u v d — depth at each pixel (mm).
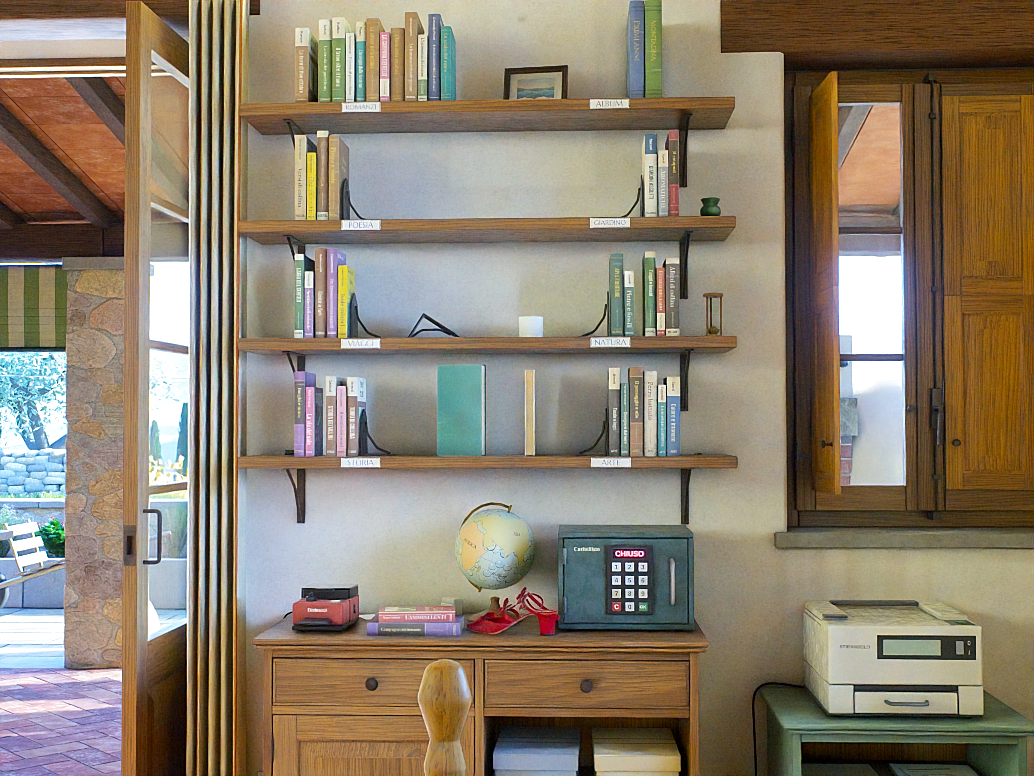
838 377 3528
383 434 3740
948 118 3820
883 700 3229
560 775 3279
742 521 3682
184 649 3890
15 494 23655
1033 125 3807
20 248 7300
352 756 3260
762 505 3680
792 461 3872
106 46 4101
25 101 5891
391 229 3502
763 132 3709
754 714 3611
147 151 3603
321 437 3631
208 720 3665
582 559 3363
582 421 3712
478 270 3739
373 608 3727
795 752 3213
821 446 3549
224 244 3646
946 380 3799
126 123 3551
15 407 27820
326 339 3503
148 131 3611
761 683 3667
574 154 3734
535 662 3239
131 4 3559
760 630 3671
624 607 3347
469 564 3478
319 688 3267
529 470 3716
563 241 3714
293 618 3366
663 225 3466
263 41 3788
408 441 3735
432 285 3744
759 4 3714
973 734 3176
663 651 3210
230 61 3669
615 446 3482
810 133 3814
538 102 3492
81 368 7203
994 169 3810
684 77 3724
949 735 3182
